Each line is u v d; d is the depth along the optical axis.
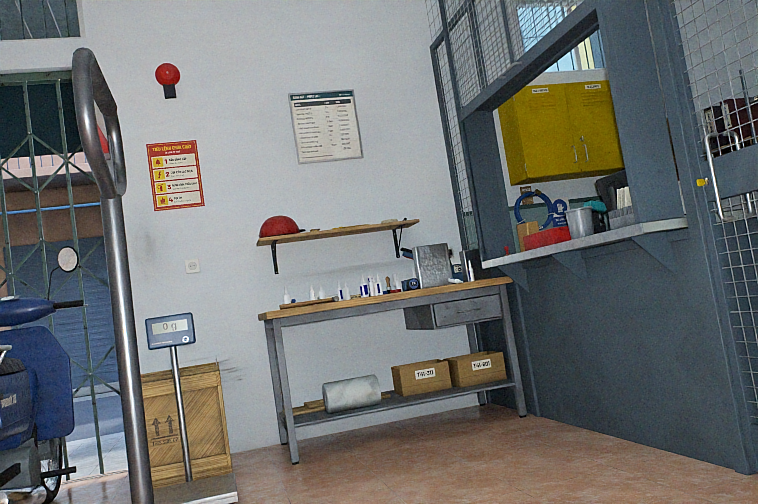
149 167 4.079
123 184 1.228
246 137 4.242
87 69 0.955
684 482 2.278
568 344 3.323
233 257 4.138
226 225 4.150
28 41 4.002
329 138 4.363
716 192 2.163
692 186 2.329
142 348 3.956
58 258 3.257
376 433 3.945
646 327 2.704
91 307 11.045
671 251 2.490
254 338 4.112
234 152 4.213
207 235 4.117
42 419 3.267
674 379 2.577
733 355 2.249
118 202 1.095
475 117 3.828
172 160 4.115
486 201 3.785
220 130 4.208
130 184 4.045
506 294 3.821
